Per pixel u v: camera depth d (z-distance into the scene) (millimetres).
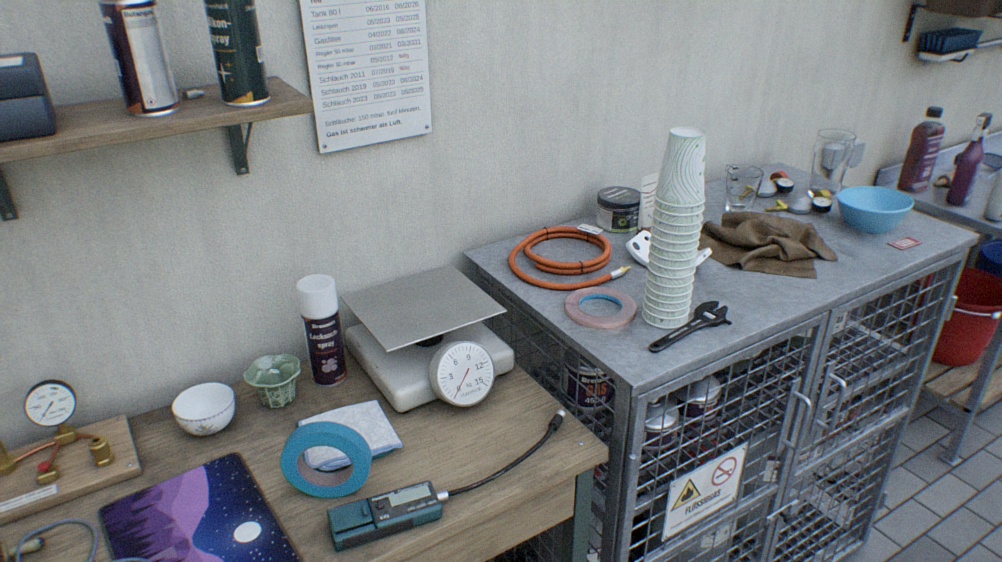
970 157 2053
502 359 1303
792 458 1523
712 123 1763
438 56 1300
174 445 1177
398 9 1210
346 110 1236
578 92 1504
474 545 1110
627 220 1546
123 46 913
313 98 1196
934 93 2252
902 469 2296
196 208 1183
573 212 1639
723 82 1724
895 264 1429
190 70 1092
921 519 2120
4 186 1013
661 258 1174
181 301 1235
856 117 2080
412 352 1304
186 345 1273
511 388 1302
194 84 1103
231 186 1198
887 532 2079
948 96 2305
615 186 1606
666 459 1421
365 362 1307
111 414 1252
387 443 1151
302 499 1074
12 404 1156
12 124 865
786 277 1386
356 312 1293
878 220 1514
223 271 1252
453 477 1111
